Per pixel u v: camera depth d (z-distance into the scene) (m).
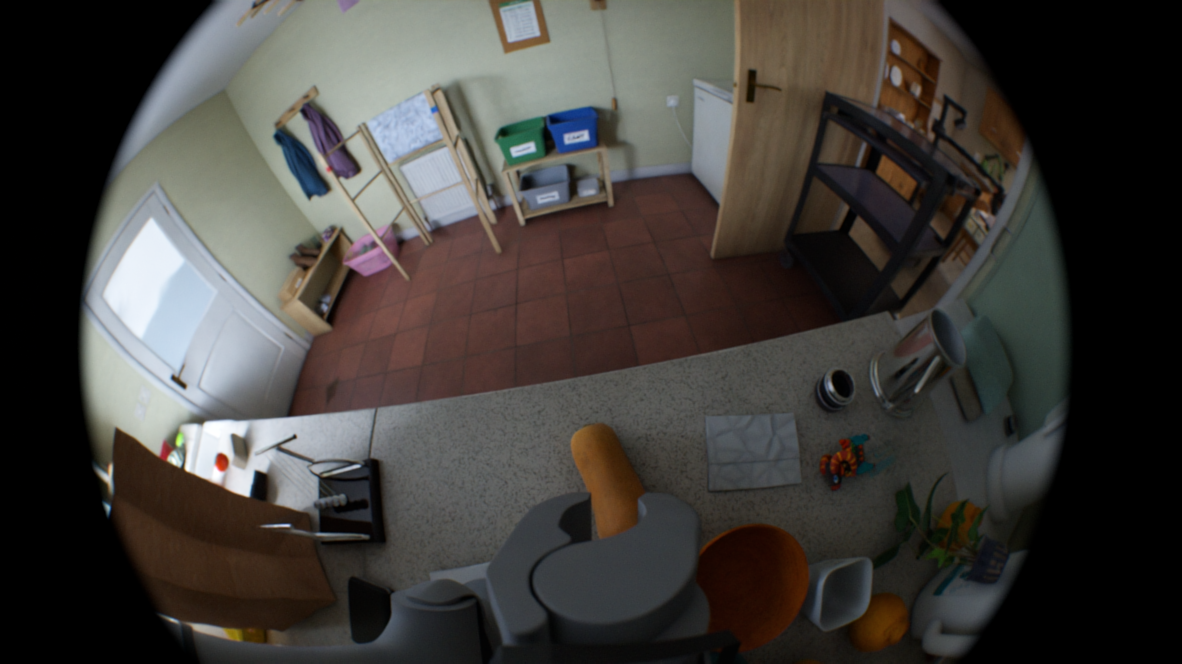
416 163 1.768
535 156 1.689
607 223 1.929
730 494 0.249
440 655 0.104
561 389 0.347
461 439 0.334
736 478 0.253
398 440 0.346
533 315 1.602
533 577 0.068
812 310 1.294
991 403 0.126
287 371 1.663
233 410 1.076
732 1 0.886
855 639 0.096
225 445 0.411
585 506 0.139
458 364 1.521
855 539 0.179
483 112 1.628
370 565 0.254
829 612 0.132
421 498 0.299
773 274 1.464
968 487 0.135
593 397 0.334
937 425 0.193
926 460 0.181
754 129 0.910
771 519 0.224
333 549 0.266
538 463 0.304
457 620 0.129
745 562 0.203
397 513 0.291
